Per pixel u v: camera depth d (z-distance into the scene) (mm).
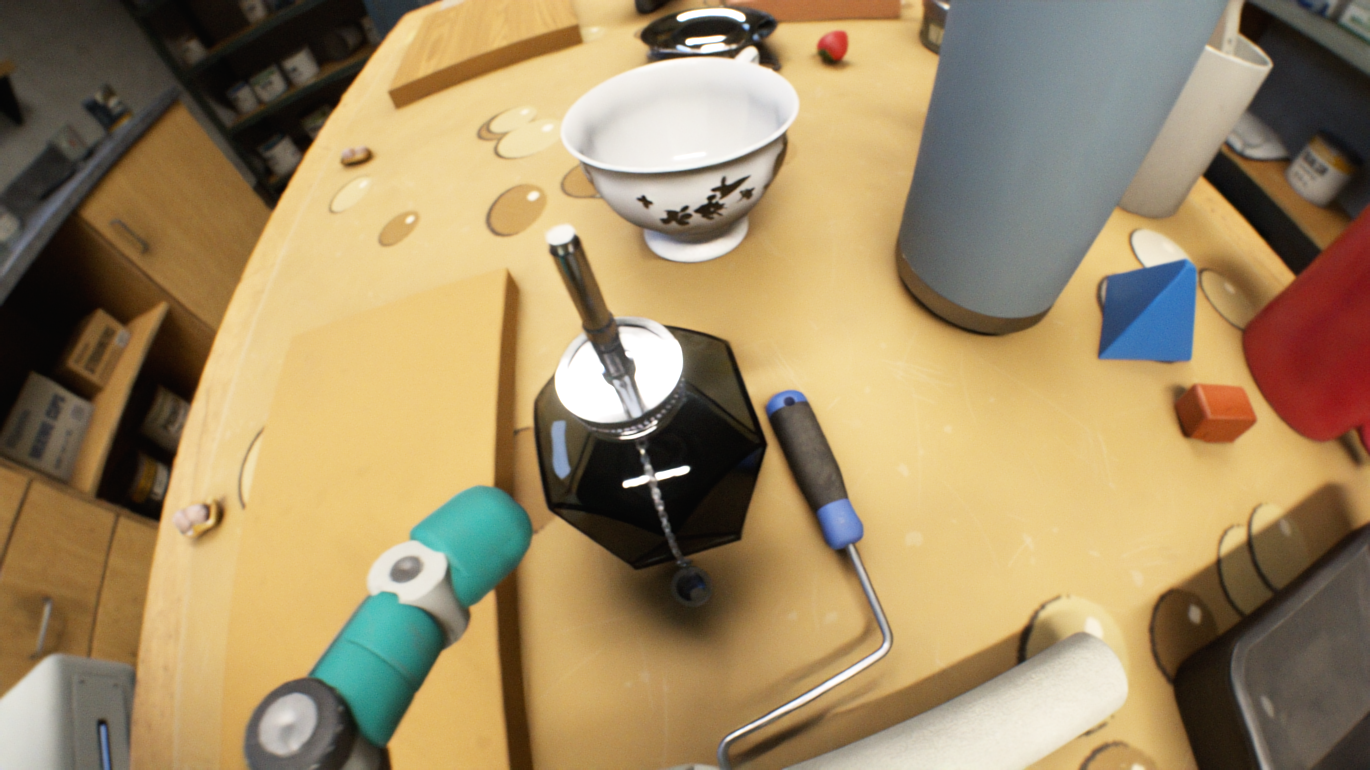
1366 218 110
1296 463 155
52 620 513
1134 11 76
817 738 137
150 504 940
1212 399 157
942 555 161
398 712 64
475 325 206
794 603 158
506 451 187
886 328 208
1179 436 170
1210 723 104
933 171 158
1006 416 183
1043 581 151
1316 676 111
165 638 159
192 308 1059
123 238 811
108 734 186
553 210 267
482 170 301
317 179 342
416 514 165
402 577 77
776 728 139
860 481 177
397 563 80
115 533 712
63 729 158
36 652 452
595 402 118
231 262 1236
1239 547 144
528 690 149
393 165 327
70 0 790
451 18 473
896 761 111
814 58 343
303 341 217
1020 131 118
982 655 143
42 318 803
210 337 1155
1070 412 181
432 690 135
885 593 157
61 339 886
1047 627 144
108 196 756
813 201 252
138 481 901
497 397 188
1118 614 141
